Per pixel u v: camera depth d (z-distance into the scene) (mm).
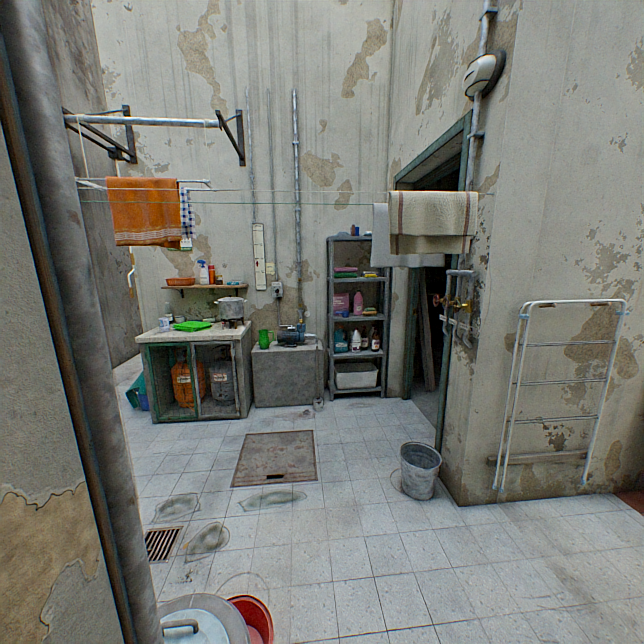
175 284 2696
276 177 2730
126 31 2366
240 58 2487
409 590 1271
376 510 1679
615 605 1210
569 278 1428
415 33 2090
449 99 1664
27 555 139
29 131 142
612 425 1670
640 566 1362
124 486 199
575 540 1490
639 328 1536
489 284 1393
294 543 1487
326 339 3151
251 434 2429
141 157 2582
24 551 138
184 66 2460
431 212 1297
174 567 1376
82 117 1792
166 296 2879
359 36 2537
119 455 194
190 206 2085
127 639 212
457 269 1613
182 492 1823
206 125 1878
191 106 2531
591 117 1262
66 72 3282
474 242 1470
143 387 2735
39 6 142
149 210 1813
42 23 144
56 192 152
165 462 2097
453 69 1614
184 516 1651
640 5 1179
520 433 1617
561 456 1649
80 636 170
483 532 1538
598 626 1141
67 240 158
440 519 1618
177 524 1601
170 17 2374
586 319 1491
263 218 2802
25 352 141
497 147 1283
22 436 139
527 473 1689
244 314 2999
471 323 1516
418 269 2701
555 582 1298
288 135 2659
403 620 1166
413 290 2729
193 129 2573
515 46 1168
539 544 1471
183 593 1267
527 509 1677
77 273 163
